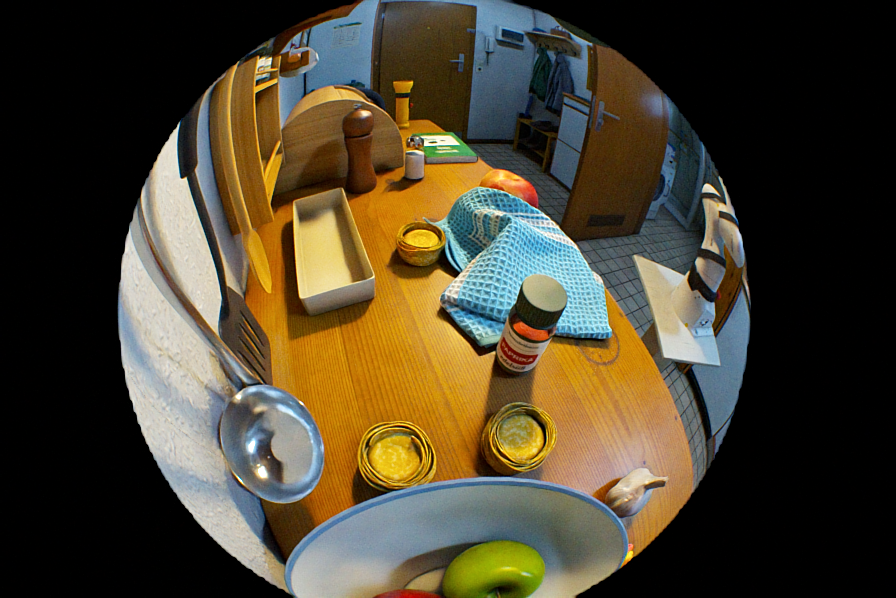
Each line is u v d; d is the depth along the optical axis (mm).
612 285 1644
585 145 1302
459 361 302
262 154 413
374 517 149
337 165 516
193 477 104
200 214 117
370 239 414
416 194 496
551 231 387
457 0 1219
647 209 1884
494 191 383
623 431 249
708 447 824
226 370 243
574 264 378
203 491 107
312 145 461
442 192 504
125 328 68
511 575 107
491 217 358
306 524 185
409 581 151
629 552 130
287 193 507
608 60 749
